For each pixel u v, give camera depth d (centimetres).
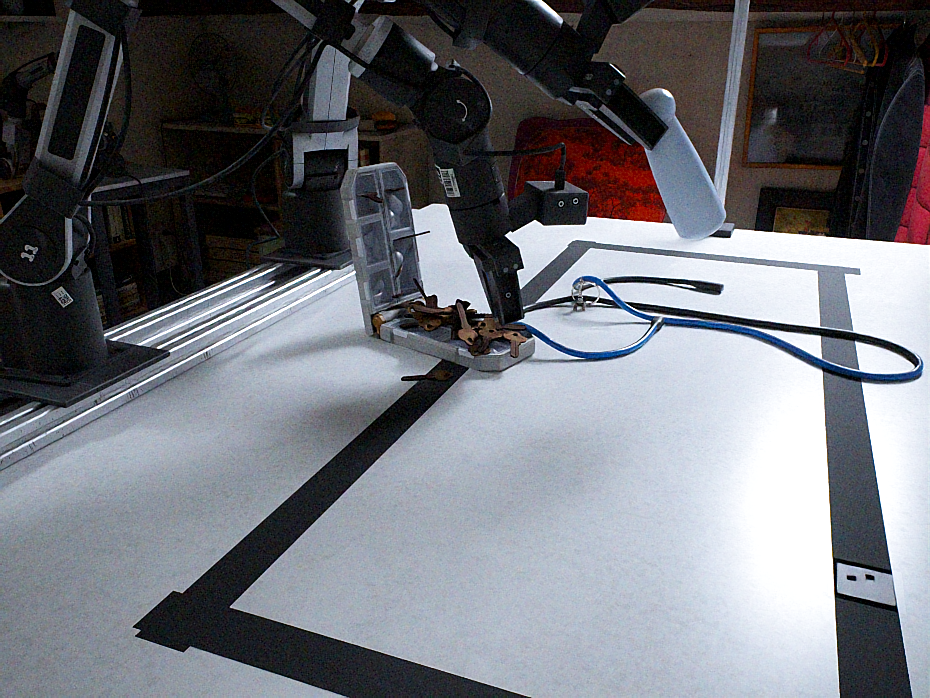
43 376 73.3
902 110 246.9
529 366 85.3
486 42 70.3
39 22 307.3
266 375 83.3
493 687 44.1
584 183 317.2
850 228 283.2
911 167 253.5
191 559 54.8
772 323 95.4
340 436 71.0
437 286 111.3
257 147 64.2
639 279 112.7
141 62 377.0
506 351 83.9
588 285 109.9
